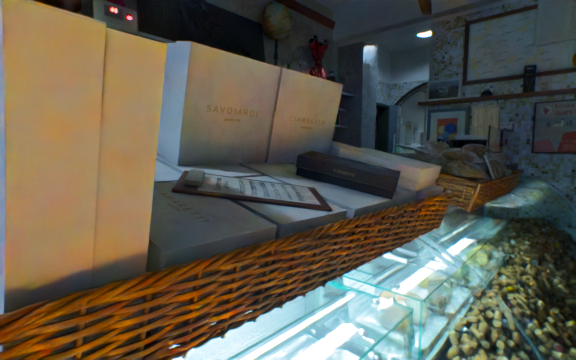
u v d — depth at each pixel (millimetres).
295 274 380
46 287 205
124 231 234
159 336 258
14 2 160
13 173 177
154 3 2332
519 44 3054
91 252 219
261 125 661
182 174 481
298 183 570
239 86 593
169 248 270
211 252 300
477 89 3308
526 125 3046
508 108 3136
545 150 2947
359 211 491
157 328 281
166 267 267
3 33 160
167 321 261
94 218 214
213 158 593
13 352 183
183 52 515
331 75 4118
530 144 3031
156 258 272
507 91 3138
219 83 559
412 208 601
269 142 688
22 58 167
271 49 3502
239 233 324
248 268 310
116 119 210
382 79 5430
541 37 2937
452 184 1055
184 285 258
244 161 653
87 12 1888
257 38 3078
